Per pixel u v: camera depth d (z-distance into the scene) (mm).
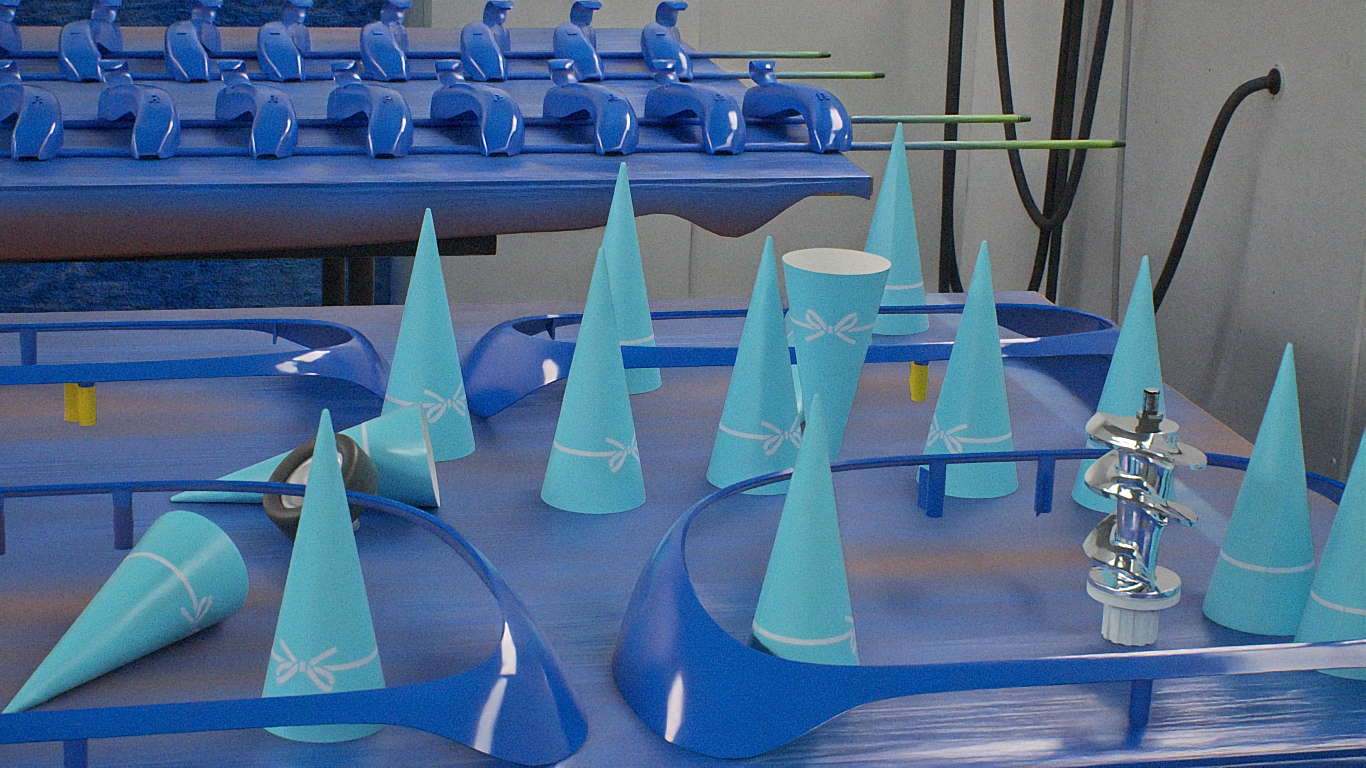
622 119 2414
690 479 1537
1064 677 1205
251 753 1158
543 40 2991
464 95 2460
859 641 1309
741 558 1415
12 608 1307
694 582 1378
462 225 2289
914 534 1462
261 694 1219
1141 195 3813
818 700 1177
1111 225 3922
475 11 3913
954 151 3898
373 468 1409
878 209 1854
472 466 1544
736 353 1570
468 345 1788
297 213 2252
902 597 1369
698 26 3997
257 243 2254
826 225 4134
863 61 4073
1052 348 1622
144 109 2332
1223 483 1569
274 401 1650
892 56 4081
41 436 1566
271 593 1340
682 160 2394
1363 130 3178
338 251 2333
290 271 3707
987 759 1182
